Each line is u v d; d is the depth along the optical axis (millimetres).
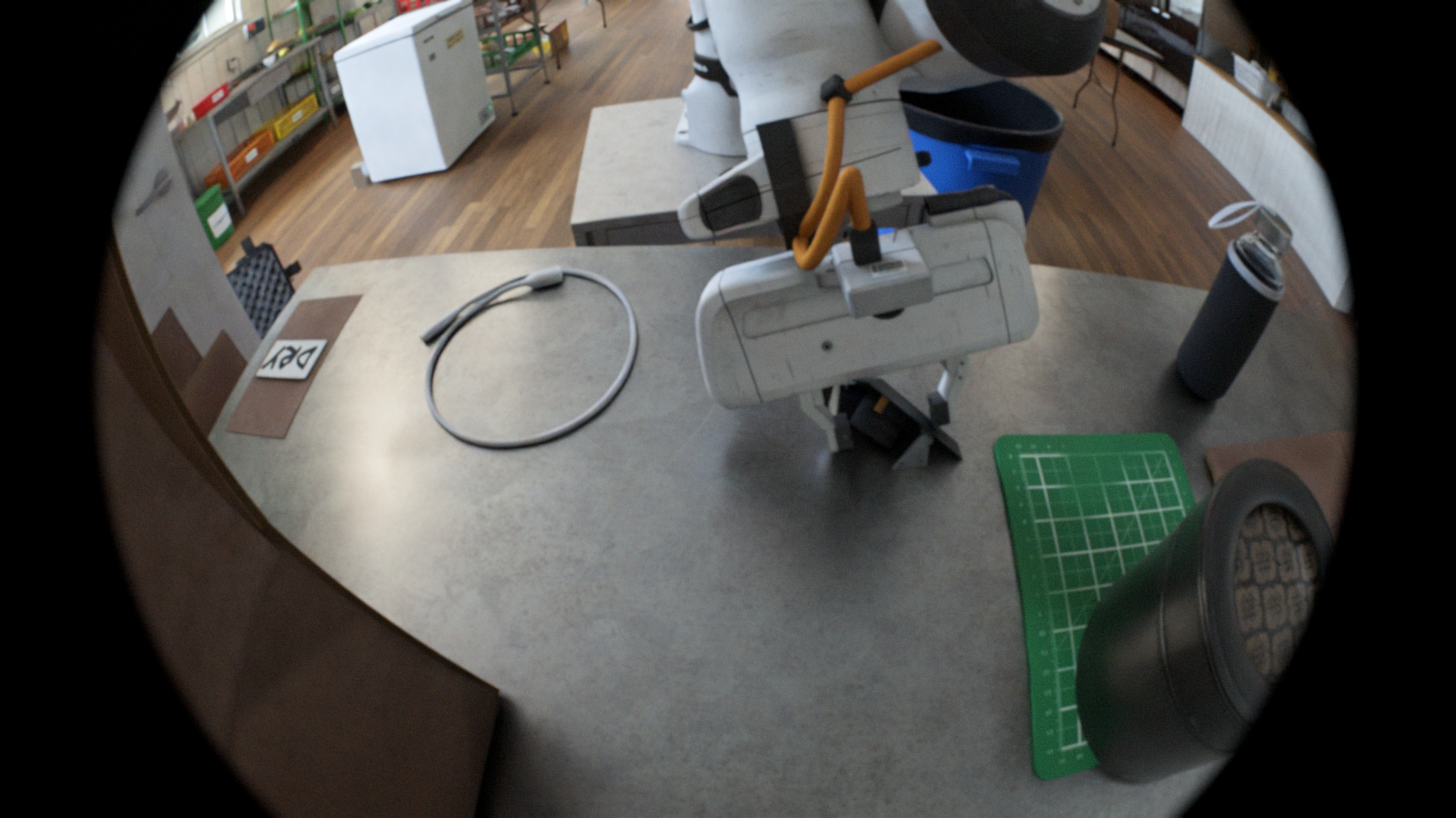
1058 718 230
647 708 261
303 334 476
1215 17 2421
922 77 270
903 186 263
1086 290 472
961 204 291
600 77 3312
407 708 171
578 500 349
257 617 102
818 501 344
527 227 2074
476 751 219
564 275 504
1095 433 362
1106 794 189
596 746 246
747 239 1938
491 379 422
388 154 2398
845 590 303
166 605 65
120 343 76
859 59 243
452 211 2227
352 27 3891
